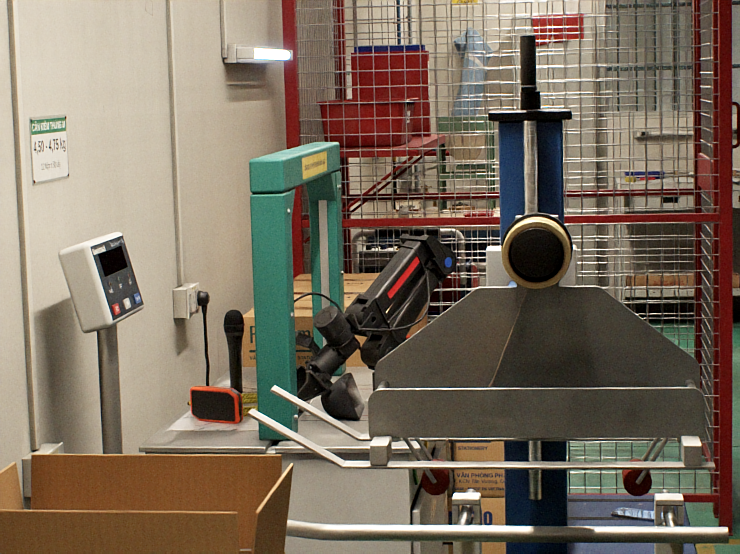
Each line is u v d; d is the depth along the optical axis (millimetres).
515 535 2457
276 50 4858
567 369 2299
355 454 3226
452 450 3576
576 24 9349
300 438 2234
